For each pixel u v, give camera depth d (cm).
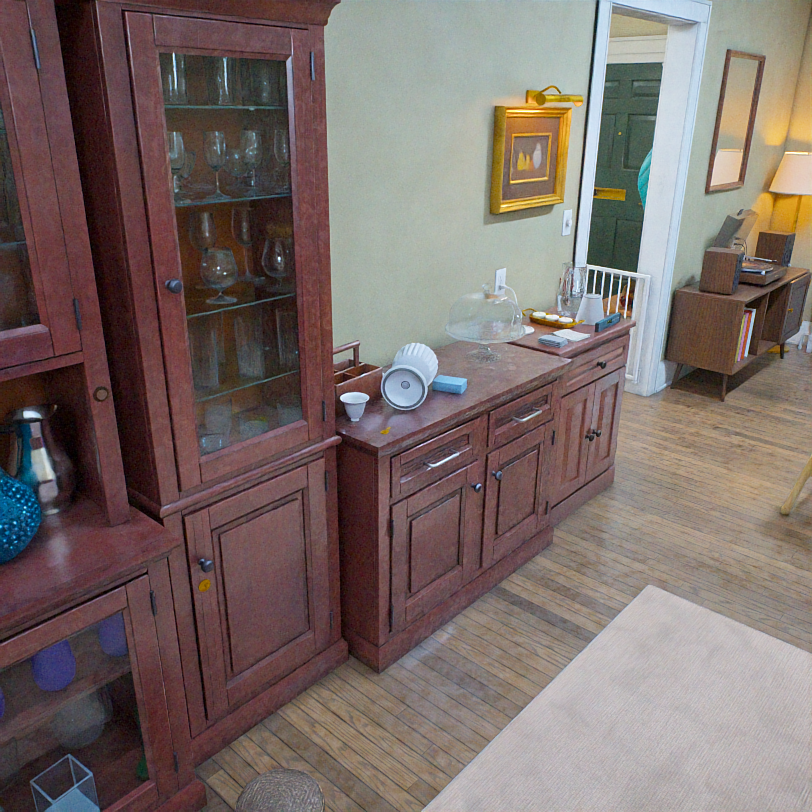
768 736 215.2
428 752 209.1
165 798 183.1
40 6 128.4
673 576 289.3
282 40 165.3
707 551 306.0
